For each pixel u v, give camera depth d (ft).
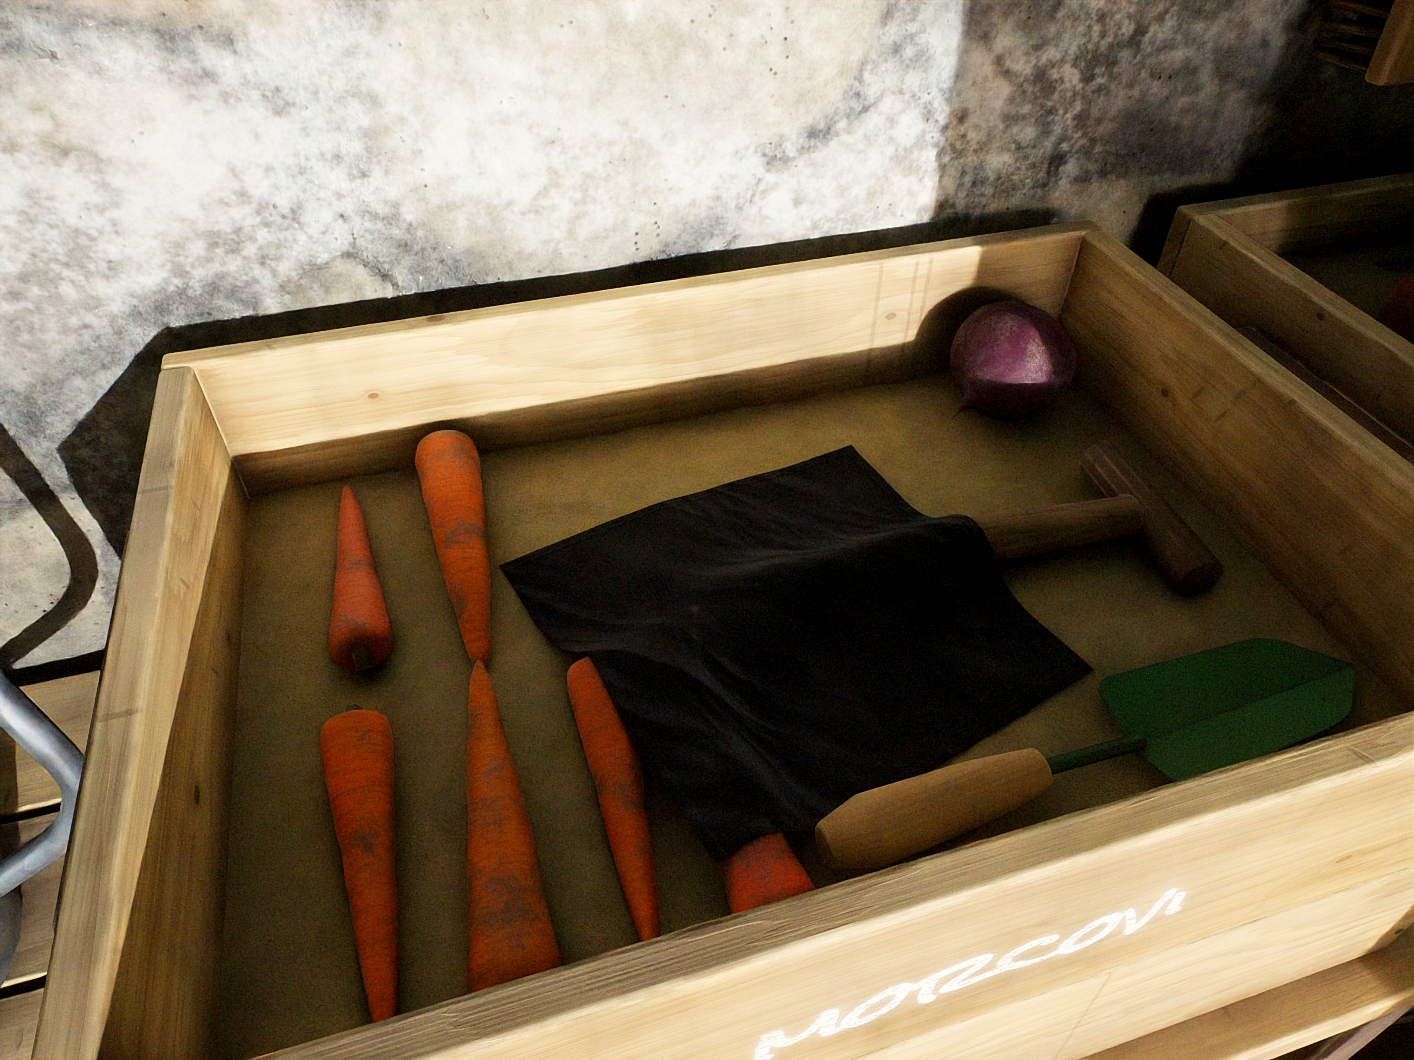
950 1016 1.296
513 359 1.958
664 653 1.588
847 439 2.140
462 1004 0.954
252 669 1.656
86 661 2.363
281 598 1.784
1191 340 1.924
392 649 1.692
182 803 1.275
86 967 0.977
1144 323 2.044
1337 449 1.649
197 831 1.308
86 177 1.680
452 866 1.402
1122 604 1.786
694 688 1.543
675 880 1.390
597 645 1.621
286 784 1.499
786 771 1.505
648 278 2.145
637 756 1.477
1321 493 1.698
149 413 2.000
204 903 1.280
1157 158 2.337
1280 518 1.797
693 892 1.376
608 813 1.407
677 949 0.995
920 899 1.036
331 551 1.865
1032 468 2.070
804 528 1.923
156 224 1.759
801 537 1.900
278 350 1.805
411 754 1.539
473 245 1.968
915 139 2.115
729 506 1.967
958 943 1.123
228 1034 1.236
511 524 1.929
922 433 2.161
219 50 1.624
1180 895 1.251
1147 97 2.207
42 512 2.074
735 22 1.830
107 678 1.243
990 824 1.456
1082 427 2.186
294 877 1.387
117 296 1.830
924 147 2.135
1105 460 1.947
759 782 1.424
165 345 1.925
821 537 1.896
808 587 1.729
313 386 1.866
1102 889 1.148
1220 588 1.819
